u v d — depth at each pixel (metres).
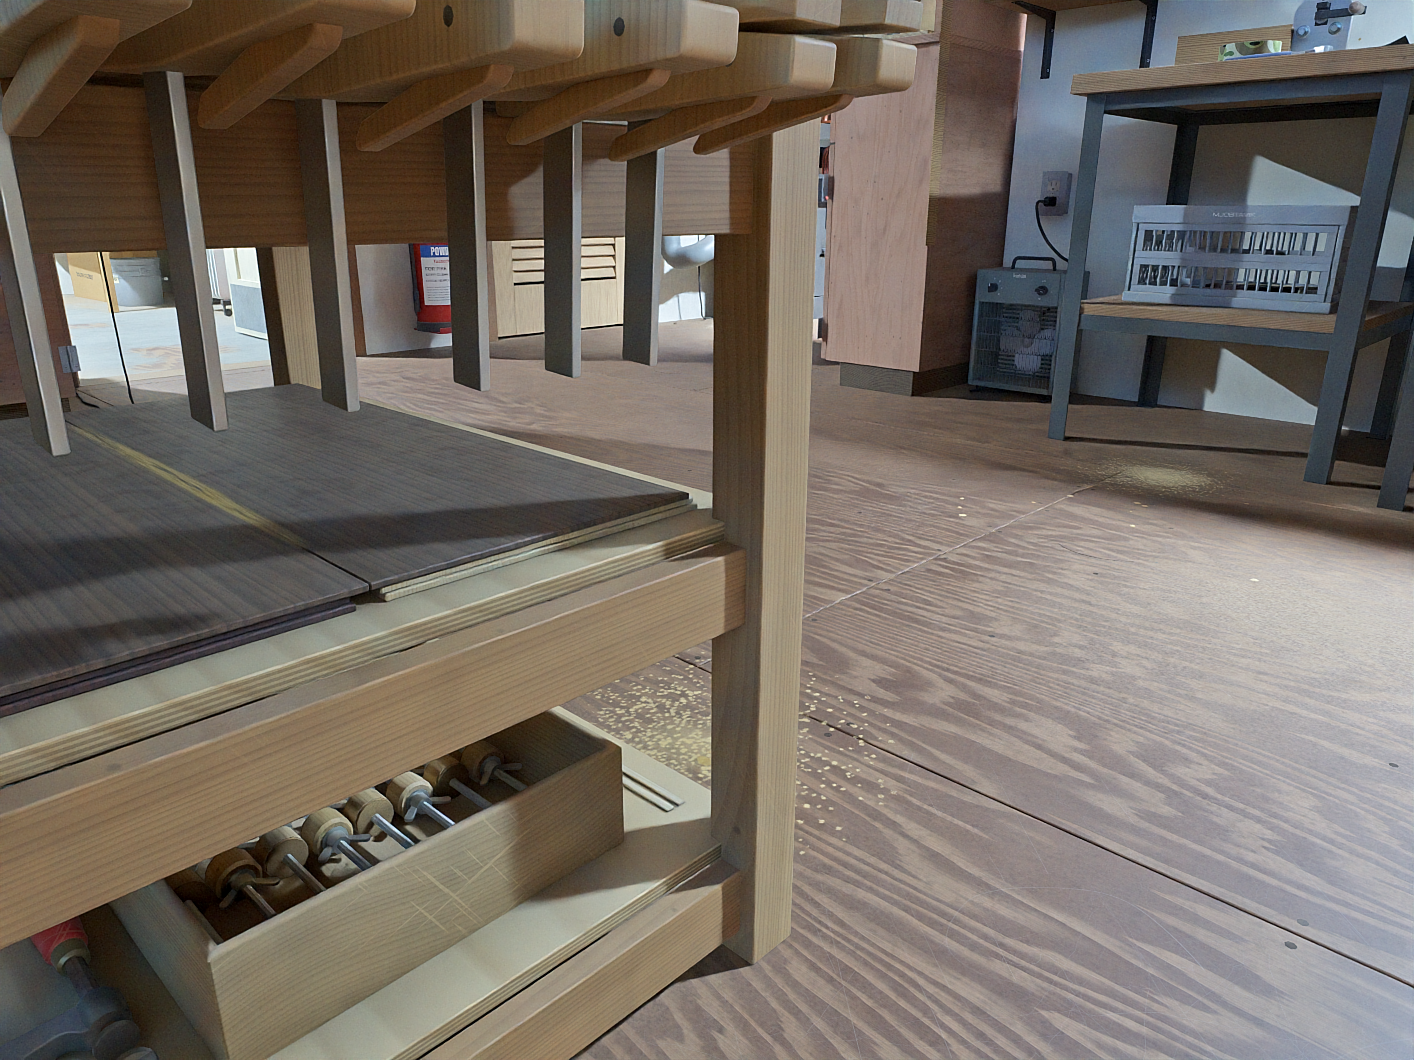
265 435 0.754
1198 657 1.123
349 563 0.484
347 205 0.362
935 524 1.591
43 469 0.656
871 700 1.024
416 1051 0.504
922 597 1.294
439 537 0.523
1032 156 2.650
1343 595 1.303
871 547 1.483
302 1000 0.499
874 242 2.628
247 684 0.395
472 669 0.452
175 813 0.366
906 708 1.008
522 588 0.487
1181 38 2.220
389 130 0.278
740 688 0.611
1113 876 0.756
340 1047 0.498
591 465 0.715
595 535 0.555
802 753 0.925
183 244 0.292
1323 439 1.805
